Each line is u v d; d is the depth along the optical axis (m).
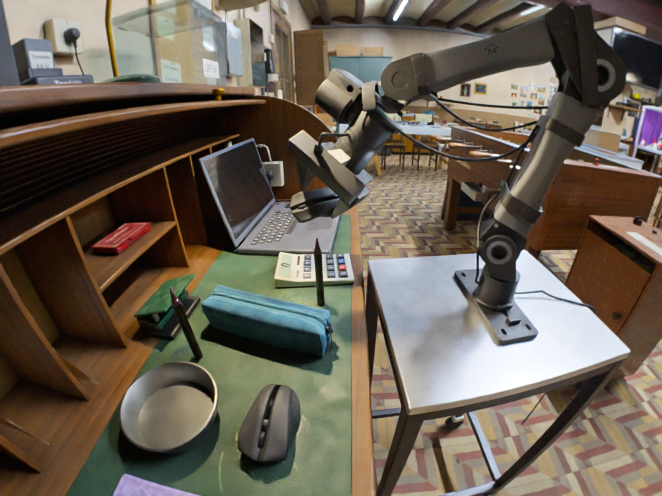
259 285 0.569
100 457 0.237
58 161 0.366
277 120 0.912
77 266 0.327
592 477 0.658
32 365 0.278
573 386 1.020
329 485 0.243
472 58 0.294
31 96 0.182
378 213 2.927
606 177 0.982
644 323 0.765
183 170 0.638
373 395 1.129
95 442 0.252
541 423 0.901
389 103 0.418
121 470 0.229
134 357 0.386
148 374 0.326
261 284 0.572
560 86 0.290
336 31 5.038
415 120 4.543
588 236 1.002
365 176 0.482
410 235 2.466
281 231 0.751
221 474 0.247
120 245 0.447
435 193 3.510
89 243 0.492
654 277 0.664
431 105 5.681
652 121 4.497
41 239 0.308
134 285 0.565
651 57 1.880
